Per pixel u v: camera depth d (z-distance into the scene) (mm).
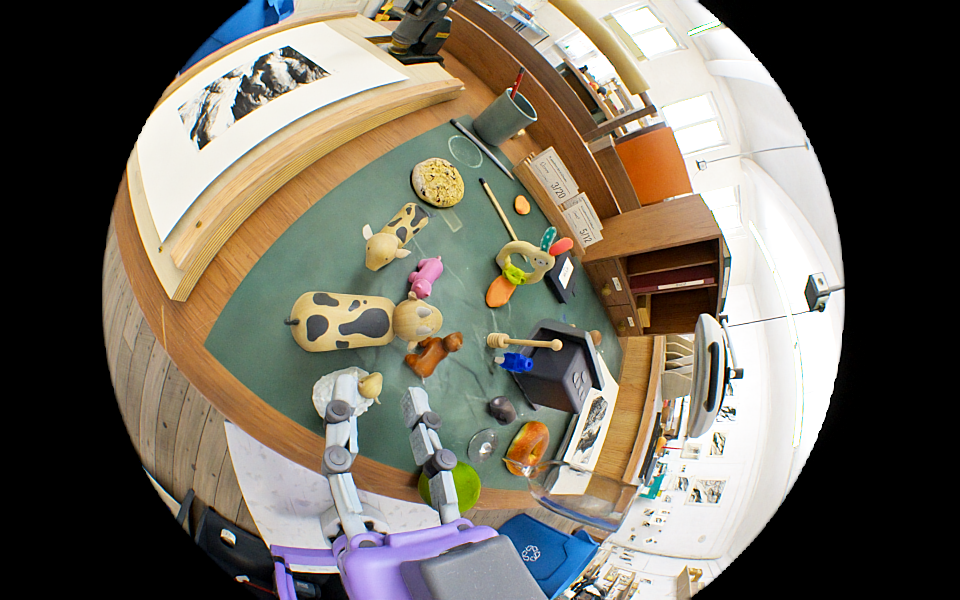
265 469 182
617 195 748
